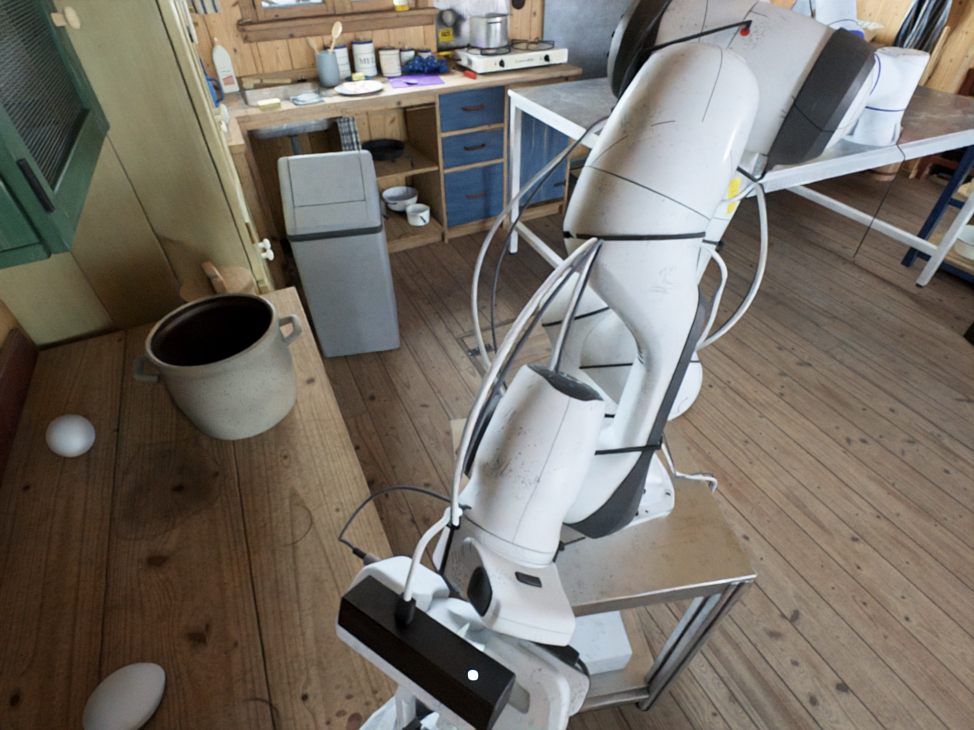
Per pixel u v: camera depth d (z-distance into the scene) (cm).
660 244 36.9
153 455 80.8
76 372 96.2
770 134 40.7
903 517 163.9
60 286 99.2
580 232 38.9
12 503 74.2
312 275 198.8
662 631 139.3
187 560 67.3
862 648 134.5
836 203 293.6
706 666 132.4
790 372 217.2
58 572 66.1
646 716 124.2
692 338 41.1
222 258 110.2
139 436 83.9
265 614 61.9
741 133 35.4
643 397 43.5
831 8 168.1
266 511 72.9
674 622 141.0
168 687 55.9
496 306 257.2
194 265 108.4
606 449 44.1
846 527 161.7
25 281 95.9
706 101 33.9
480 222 309.1
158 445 82.4
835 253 292.8
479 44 264.8
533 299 27.4
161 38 83.8
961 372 215.4
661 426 43.9
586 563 77.9
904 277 272.7
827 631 138.1
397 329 226.1
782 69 37.8
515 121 246.0
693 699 126.7
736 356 225.6
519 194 47.4
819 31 37.5
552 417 36.7
